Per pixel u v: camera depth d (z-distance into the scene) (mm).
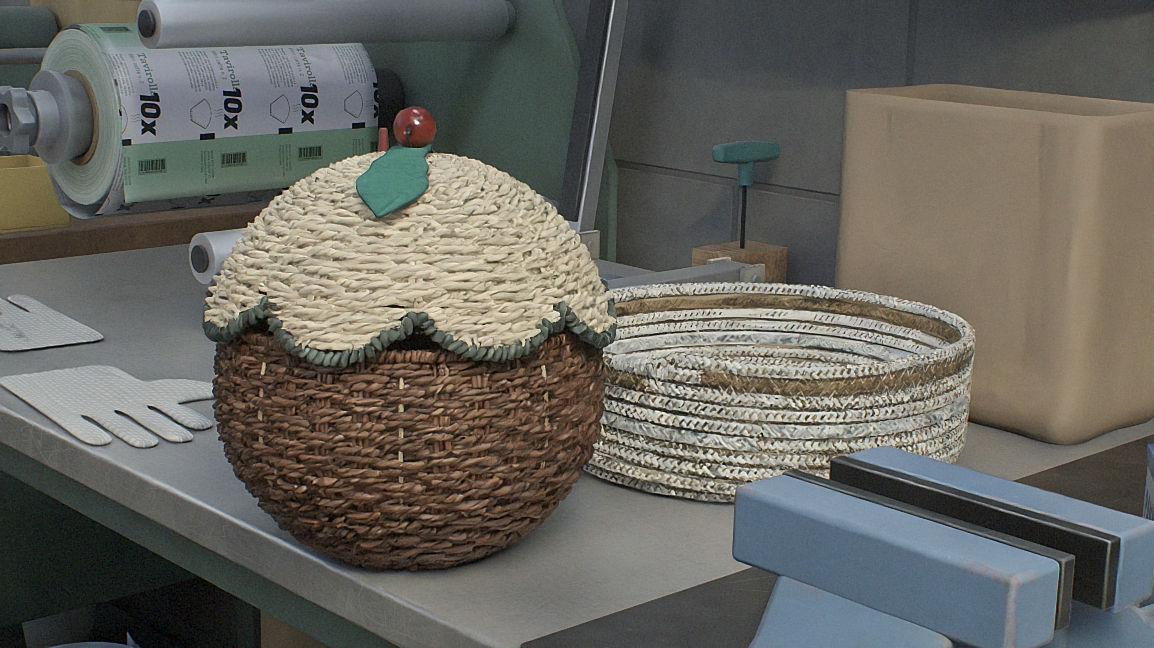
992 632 578
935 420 1145
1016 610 573
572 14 1858
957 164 1304
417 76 1907
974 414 1321
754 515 651
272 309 924
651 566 1011
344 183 956
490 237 935
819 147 1634
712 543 1052
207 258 1493
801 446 1102
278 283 928
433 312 910
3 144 1662
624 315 1346
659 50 1771
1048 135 1242
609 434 1145
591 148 1661
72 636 2569
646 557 1025
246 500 1109
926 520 623
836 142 1618
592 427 996
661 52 1769
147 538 1215
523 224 958
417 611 943
